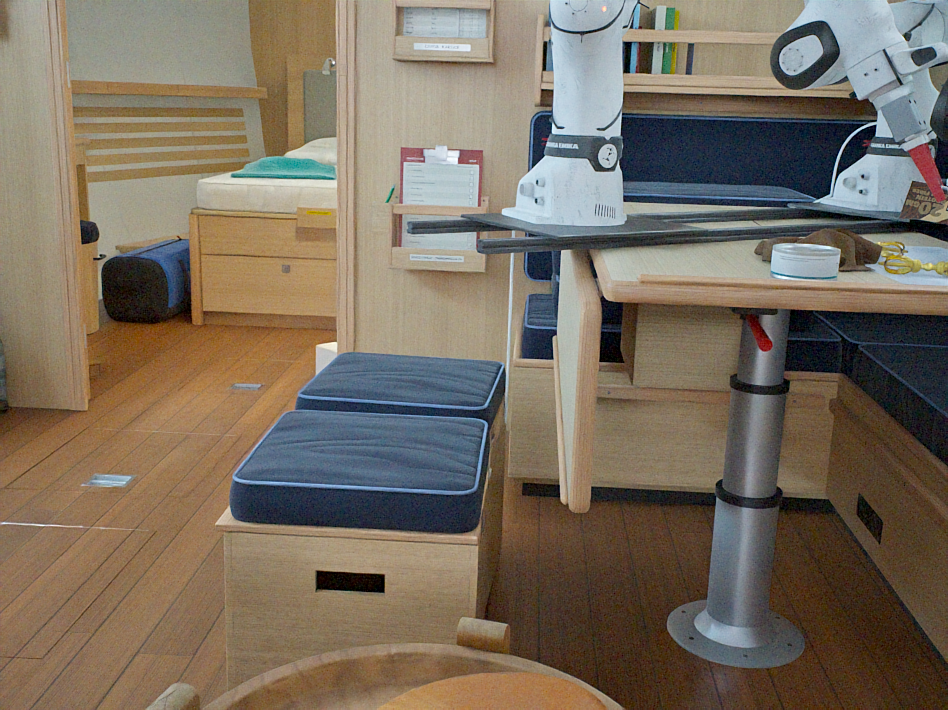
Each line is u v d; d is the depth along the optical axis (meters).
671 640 1.941
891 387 2.163
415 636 1.501
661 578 2.191
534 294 2.892
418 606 1.489
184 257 4.561
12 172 3.037
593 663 1.853
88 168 5.035
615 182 1.694
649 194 2.454
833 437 2.478
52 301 3.123
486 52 2.785
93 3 5.102
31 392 3.196
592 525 2.451
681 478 2.544
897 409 2.118
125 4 5.305
